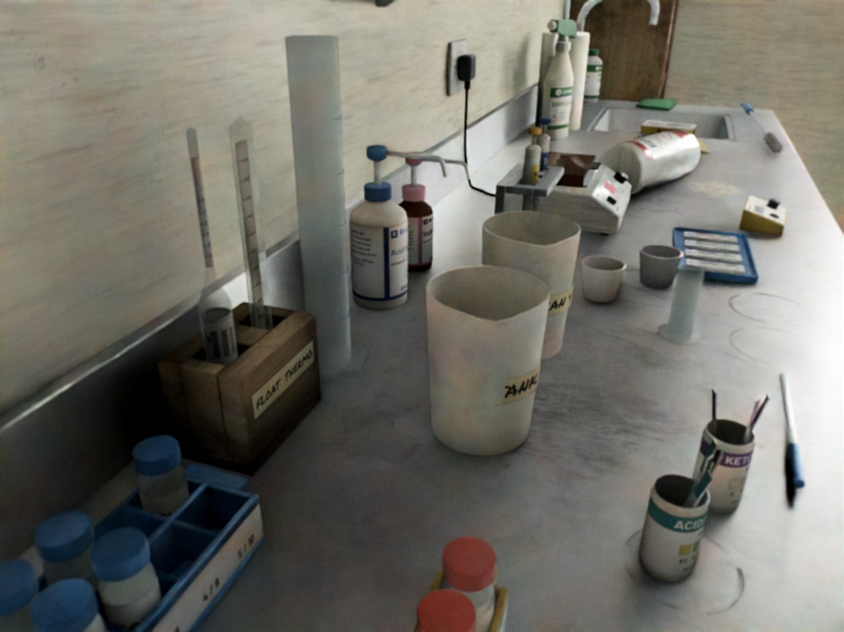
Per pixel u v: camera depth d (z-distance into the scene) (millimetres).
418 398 604
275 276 677
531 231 689
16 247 417
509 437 527
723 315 761
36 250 430
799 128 2762
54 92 425
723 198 1172
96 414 478
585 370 651
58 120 431
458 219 1056
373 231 719
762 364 664
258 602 406
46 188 430
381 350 682
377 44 854
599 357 673
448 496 490
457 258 908
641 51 2085
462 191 1195
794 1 2595
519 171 906
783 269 884
